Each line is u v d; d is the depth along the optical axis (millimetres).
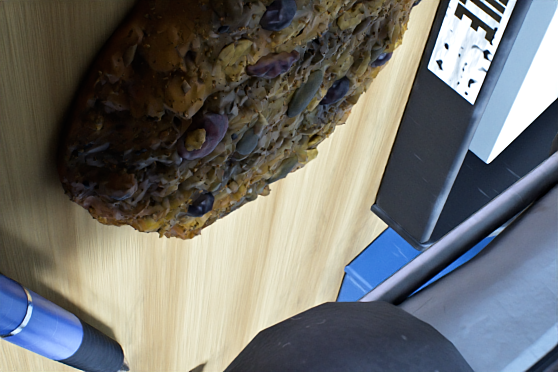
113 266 246
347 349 76
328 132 243
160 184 196
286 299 382
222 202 223
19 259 209
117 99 184
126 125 187
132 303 270
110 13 176
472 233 88
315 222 346
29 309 203
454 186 390
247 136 204
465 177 393
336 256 395
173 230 226
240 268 318
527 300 83
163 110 184
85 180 194
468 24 290
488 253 87
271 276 348
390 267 417
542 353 80
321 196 332
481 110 311
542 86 362
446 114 321
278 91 202
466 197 389
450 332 81
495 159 397
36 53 168
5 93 168
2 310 193
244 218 292
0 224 194
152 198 201
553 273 84
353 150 325
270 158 222
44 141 187
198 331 328
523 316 82
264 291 354
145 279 266
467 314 82
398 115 337
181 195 206
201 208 213
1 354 231
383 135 339
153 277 269
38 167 191
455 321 81
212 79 184
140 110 185
